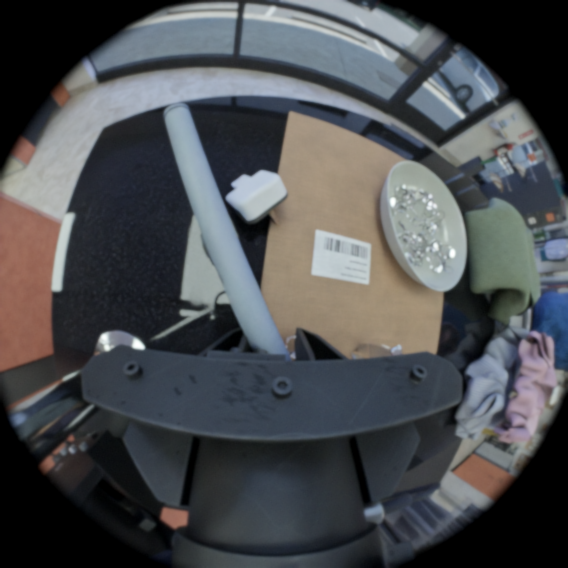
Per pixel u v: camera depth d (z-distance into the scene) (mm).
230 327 186
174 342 173
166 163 173
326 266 205
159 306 171
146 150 167
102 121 832
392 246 201
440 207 241
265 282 191
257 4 413
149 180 169
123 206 162
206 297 182
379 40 610
